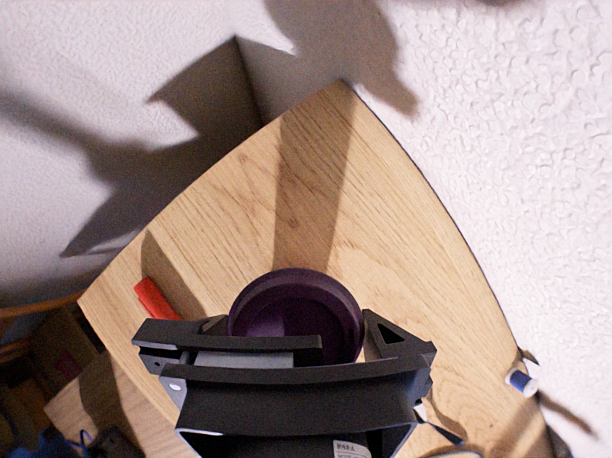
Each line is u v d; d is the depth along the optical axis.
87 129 0.344
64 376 0.620
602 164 0.071
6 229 0.317
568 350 0.155
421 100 0.175
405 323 0.247
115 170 0.505
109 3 0.192
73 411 0.329
